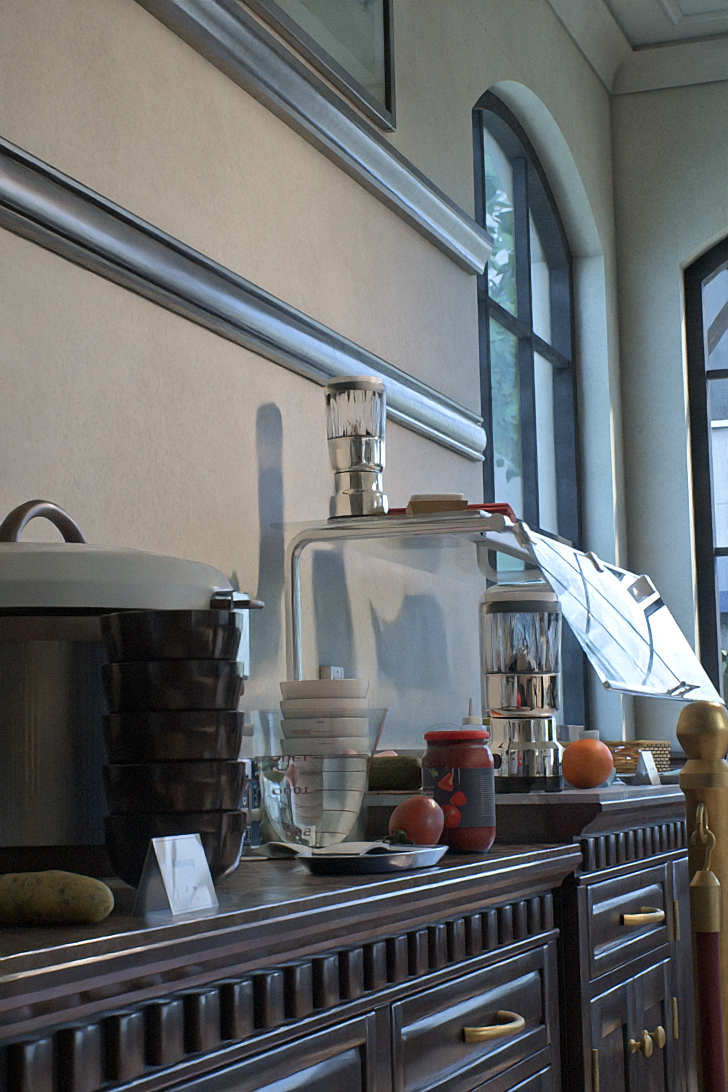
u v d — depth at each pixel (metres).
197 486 3.045
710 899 2.119
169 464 2.951
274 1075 1.507
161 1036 1.314
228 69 3.234
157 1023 1.315
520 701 2.530
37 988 1.101
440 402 4.300
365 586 3.772
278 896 1.524
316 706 2.964
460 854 2.157
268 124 3.436
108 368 2.776
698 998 2.120
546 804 2.446
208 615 1.475
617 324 6.276
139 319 2.884
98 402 2.739
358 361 3.745
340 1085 1.645
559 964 2.411
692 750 2.180
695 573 6.187
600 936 2.513
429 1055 1.878
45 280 2.613
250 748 3.180
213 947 1.333
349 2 3.865
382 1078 1.747
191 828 1.448
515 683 2.533
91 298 2.739
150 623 1.466
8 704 1.552
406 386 4.030
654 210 6.301
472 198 4.696
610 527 6.030
